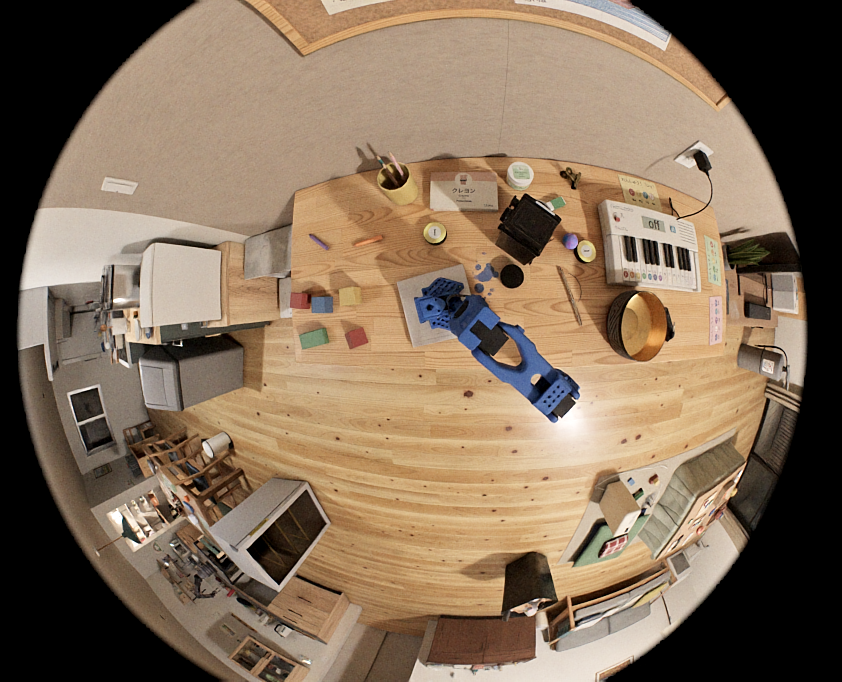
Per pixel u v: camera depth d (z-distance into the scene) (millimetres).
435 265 532
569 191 437
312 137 370
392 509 1479
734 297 429
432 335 534
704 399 845
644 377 1010
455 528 1388
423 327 536
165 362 960
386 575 1631
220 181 426
